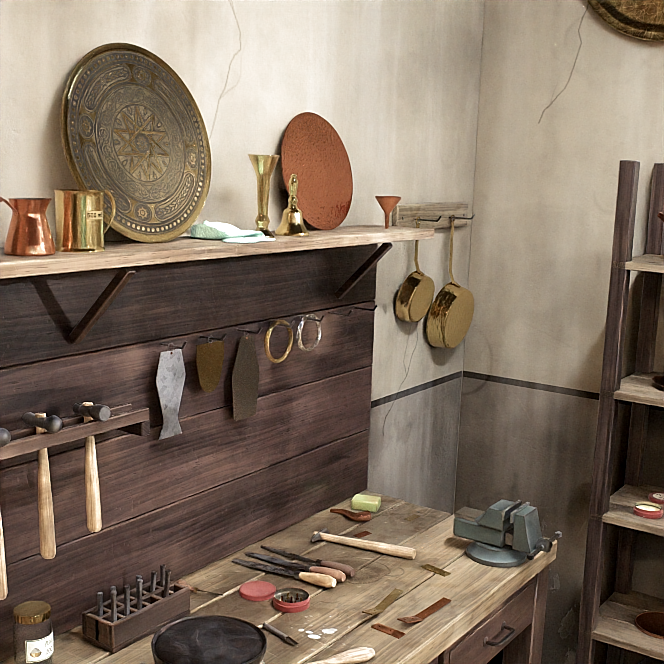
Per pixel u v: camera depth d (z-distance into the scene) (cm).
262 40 223.5
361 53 257.4
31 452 181.0
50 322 180.7
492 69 312.3
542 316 313.3
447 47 295.2
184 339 211.8
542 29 301.0
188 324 212.3
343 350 265.1
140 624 191.7
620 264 260.1
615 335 263.4
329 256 253.7
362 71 258.9
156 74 195.6
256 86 223.9
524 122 308.4
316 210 240.1
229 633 173.9
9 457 163.7
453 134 305.5
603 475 270.4
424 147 291.5
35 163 175.8
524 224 312.8
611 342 264.3
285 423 247.2
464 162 314.1
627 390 267.2
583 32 293.8
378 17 261.9
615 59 289.3
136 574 208.9
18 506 180.0
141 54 192.7
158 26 196.2
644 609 293.6
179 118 200.0
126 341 197.5
